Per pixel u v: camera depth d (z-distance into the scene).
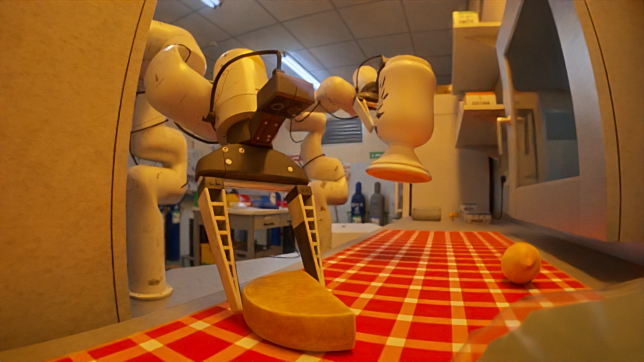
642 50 0.221
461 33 1.033
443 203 1.844
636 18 0.220
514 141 0.728
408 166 0.471
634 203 0.232
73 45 0.178
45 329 0.151
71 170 0.190
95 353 0.129
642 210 0.225
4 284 0.126
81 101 0.195
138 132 0.587
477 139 1.448
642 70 0.223
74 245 0.190
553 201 0.437
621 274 0.259
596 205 0.277
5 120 0.131
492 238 0.713
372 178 4.600
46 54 0.156
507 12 0.609
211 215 0.240
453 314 0.233
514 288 0.286
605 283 0.243
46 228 0.167
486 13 1.451
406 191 1.949
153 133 0.603
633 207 0.232
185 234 4.403
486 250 0.542
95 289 0.204
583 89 0.295
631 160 0.236
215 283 0.750
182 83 0.325
